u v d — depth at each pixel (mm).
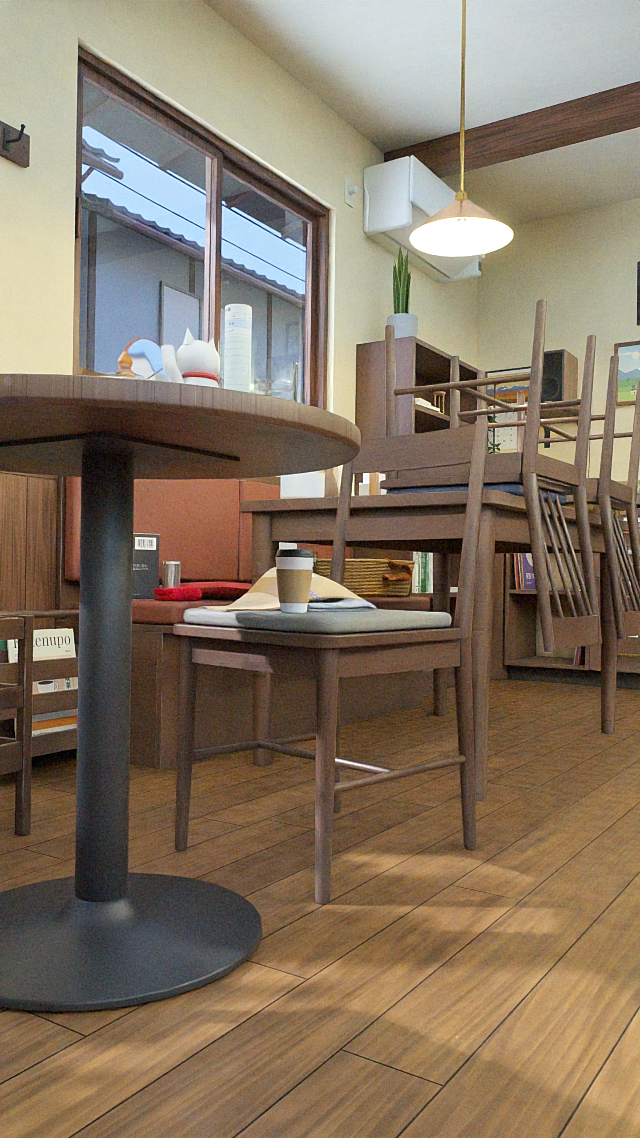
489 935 1256
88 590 1206
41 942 1148
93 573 1204
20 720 1702
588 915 1337
